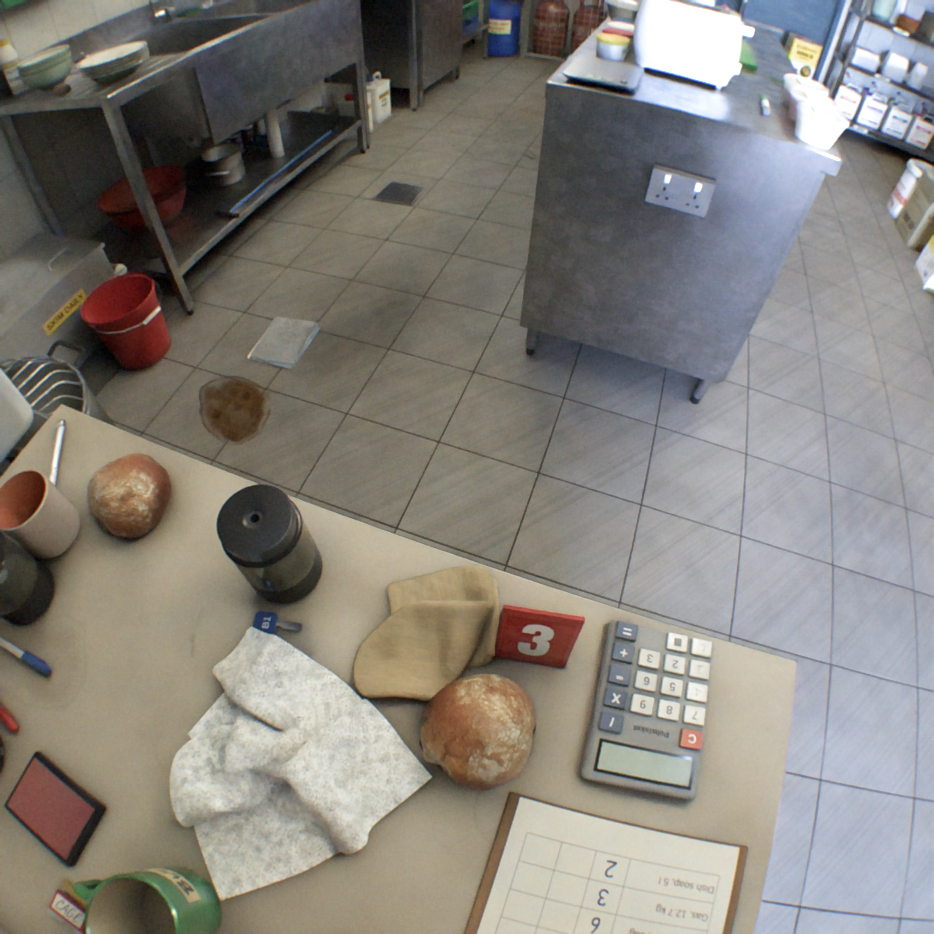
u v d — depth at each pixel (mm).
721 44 1031
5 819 373
